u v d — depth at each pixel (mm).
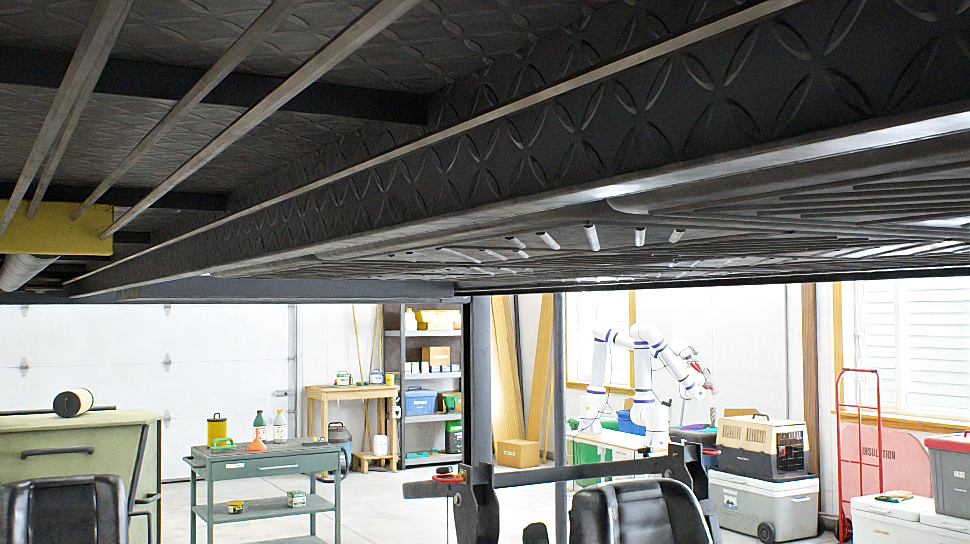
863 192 530
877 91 367
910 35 354
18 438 3302
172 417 8769
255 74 674
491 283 2638
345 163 906
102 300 3475
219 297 2493
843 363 6565
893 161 429
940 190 514
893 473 6157
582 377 9614
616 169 518
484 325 4227
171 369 8778
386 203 813
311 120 836
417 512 7390
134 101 756
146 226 1830
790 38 407
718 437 6785
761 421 6552
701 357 7885
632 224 707
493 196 643
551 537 6538
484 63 649
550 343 9979
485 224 760
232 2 518
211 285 2485
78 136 903
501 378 10151
